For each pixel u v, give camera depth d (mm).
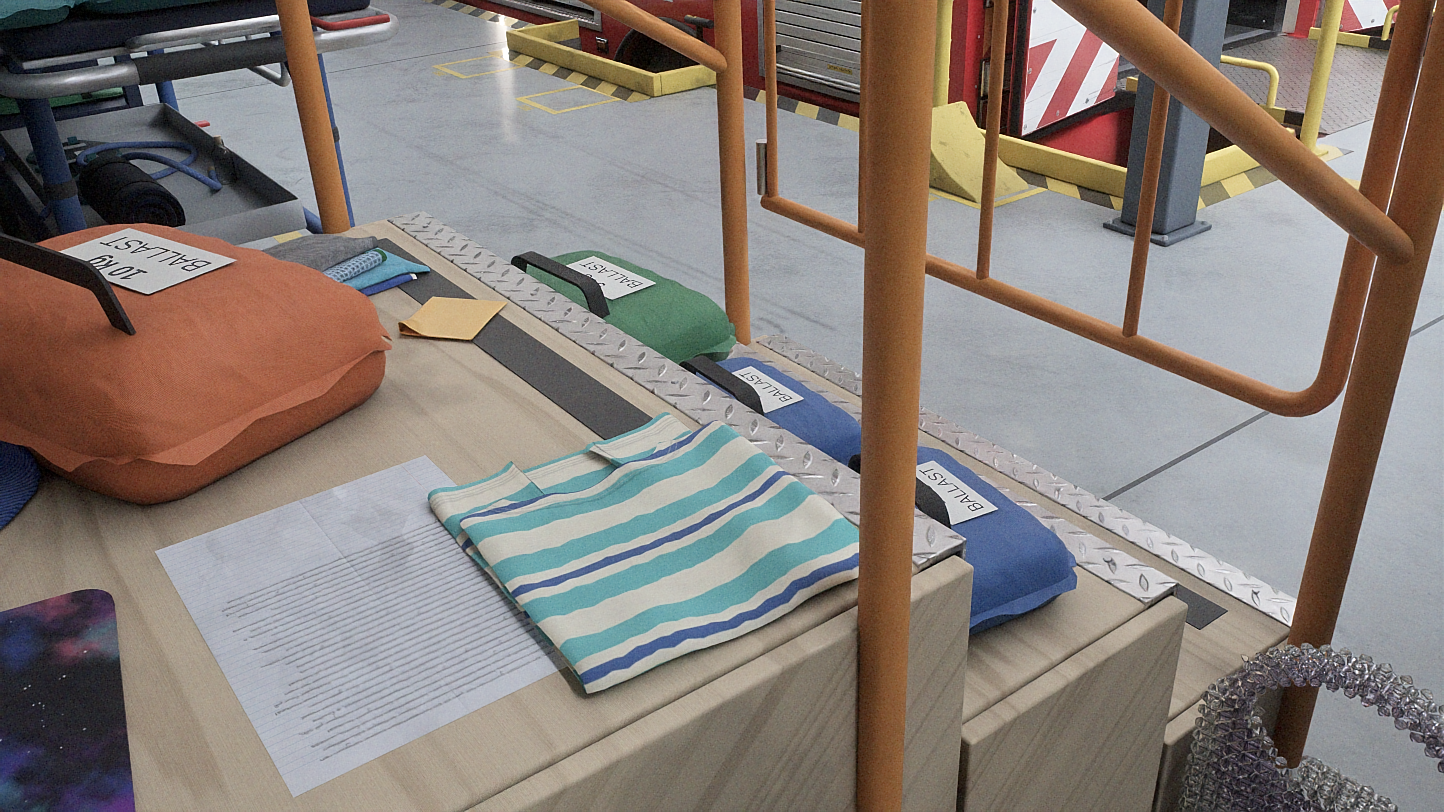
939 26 3204
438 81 4301
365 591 823
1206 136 2649
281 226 2313
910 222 635
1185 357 1297
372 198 3177
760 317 2423
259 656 767
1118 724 1055
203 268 1014
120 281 995
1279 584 1609
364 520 900
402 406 1057
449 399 1065
